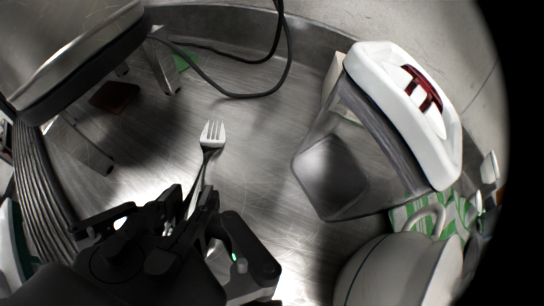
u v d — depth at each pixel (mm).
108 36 116
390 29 149
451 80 88
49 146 241
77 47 94
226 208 175
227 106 252
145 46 198
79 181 198
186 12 327
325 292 106
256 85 274
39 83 83
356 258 96
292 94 259
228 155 209
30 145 216
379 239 93
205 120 241
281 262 136
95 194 187
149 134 235
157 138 230
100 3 90
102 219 86
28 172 179
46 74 84
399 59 79
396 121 51
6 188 880
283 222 160
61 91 100
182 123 241
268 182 187
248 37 315
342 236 140
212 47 341
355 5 165
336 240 139
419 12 80
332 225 149
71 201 179
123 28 128
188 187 190
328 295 102
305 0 214
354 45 68
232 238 79
